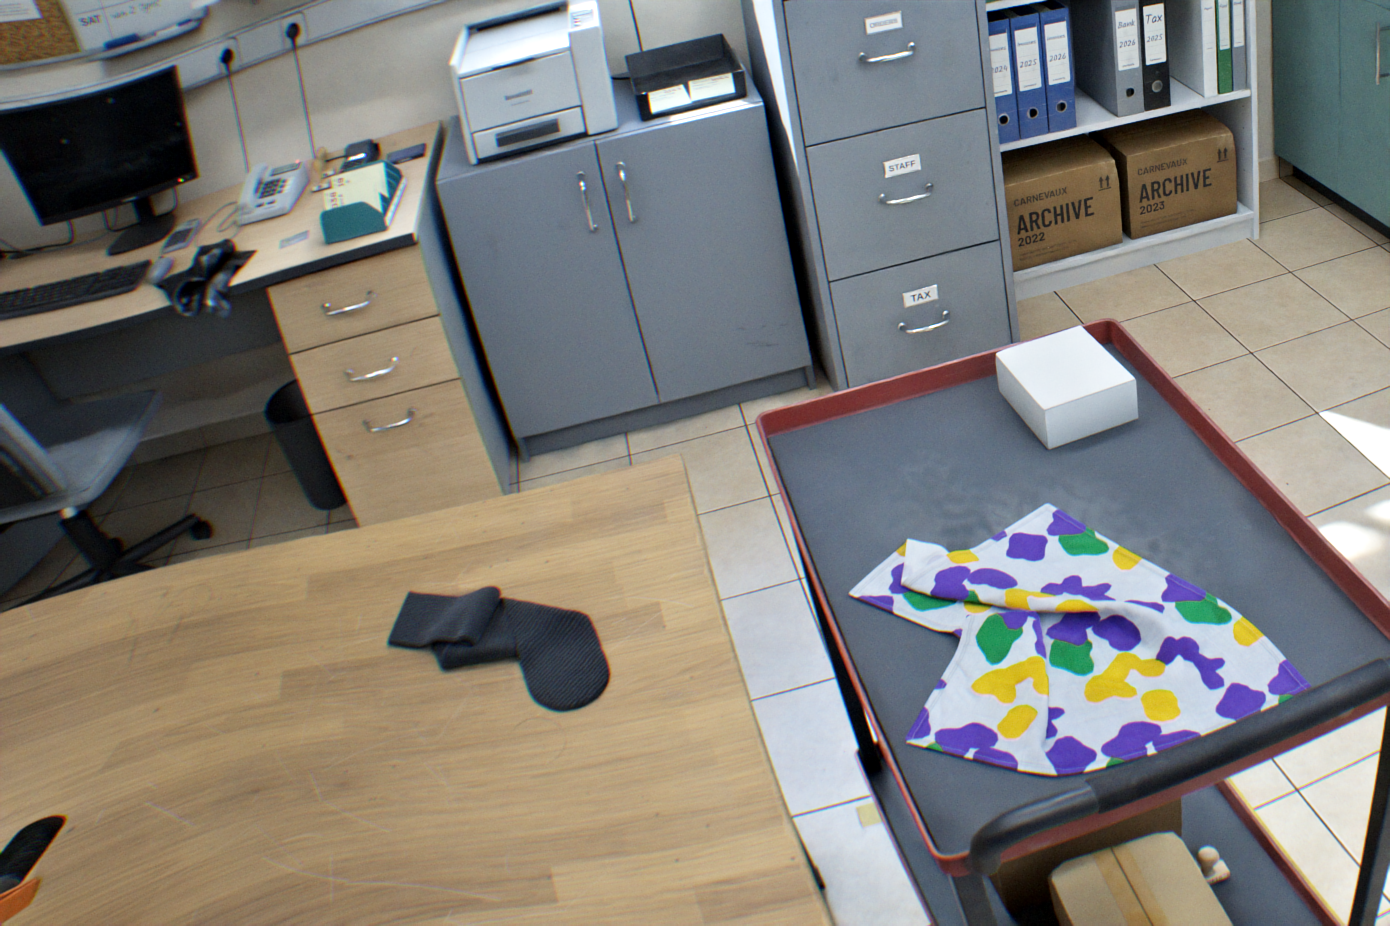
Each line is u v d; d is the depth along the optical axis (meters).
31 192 1.988
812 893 0.794
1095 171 3.261
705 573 1.149
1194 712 0.992
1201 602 1.119
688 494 1.270
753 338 2.807
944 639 1.091
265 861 0.719
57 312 1.829
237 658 0.929
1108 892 1.270
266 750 0.823
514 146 2.423
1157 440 1.366
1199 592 1.132
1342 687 0.835
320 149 2.399
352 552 1.132
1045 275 3.310
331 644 0.982
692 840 0.834
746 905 0.776
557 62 2.408
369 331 2.167
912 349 2.866
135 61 2.201
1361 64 3.307
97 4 2.099
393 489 2.297
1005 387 1.444
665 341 2.710
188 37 2.270
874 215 2.701
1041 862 1.375
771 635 2.165
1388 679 0.844
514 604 1.066
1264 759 0.936
